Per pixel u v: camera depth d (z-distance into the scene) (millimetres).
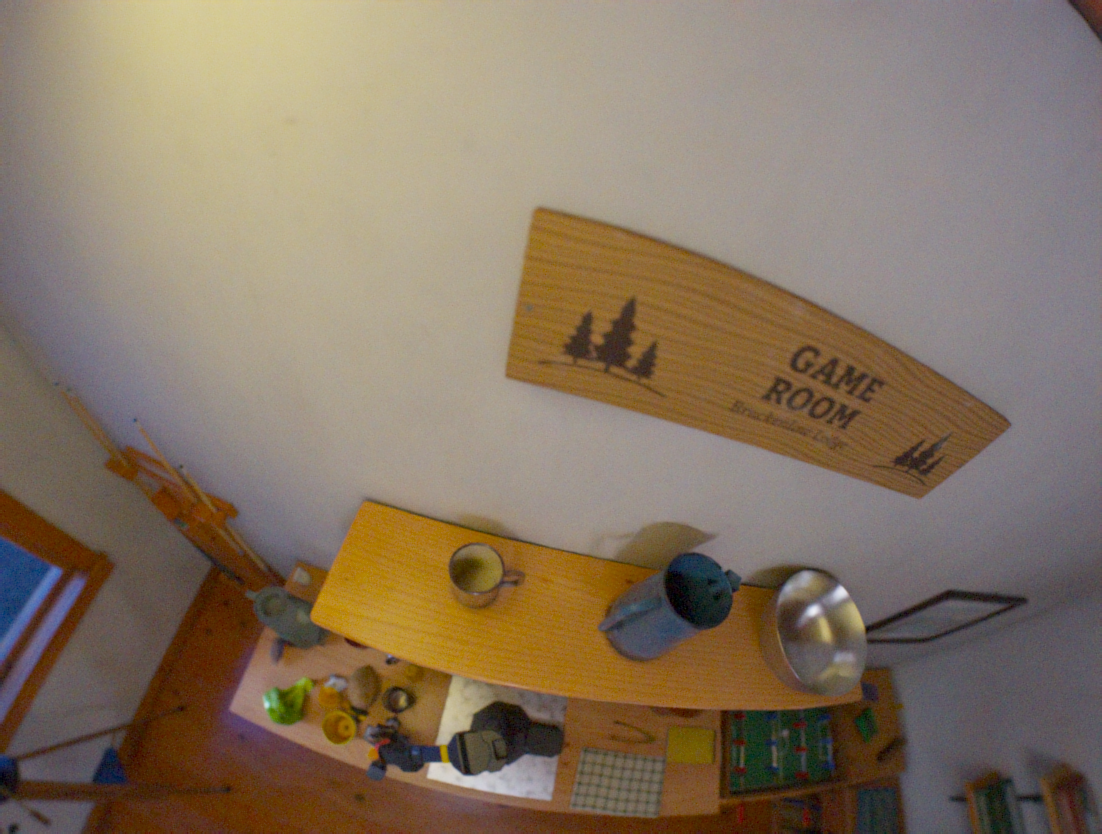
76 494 825
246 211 272
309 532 902
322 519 801
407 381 419
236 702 800
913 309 241
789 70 150
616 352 325
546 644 544
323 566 1147
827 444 355
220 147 221
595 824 1348
